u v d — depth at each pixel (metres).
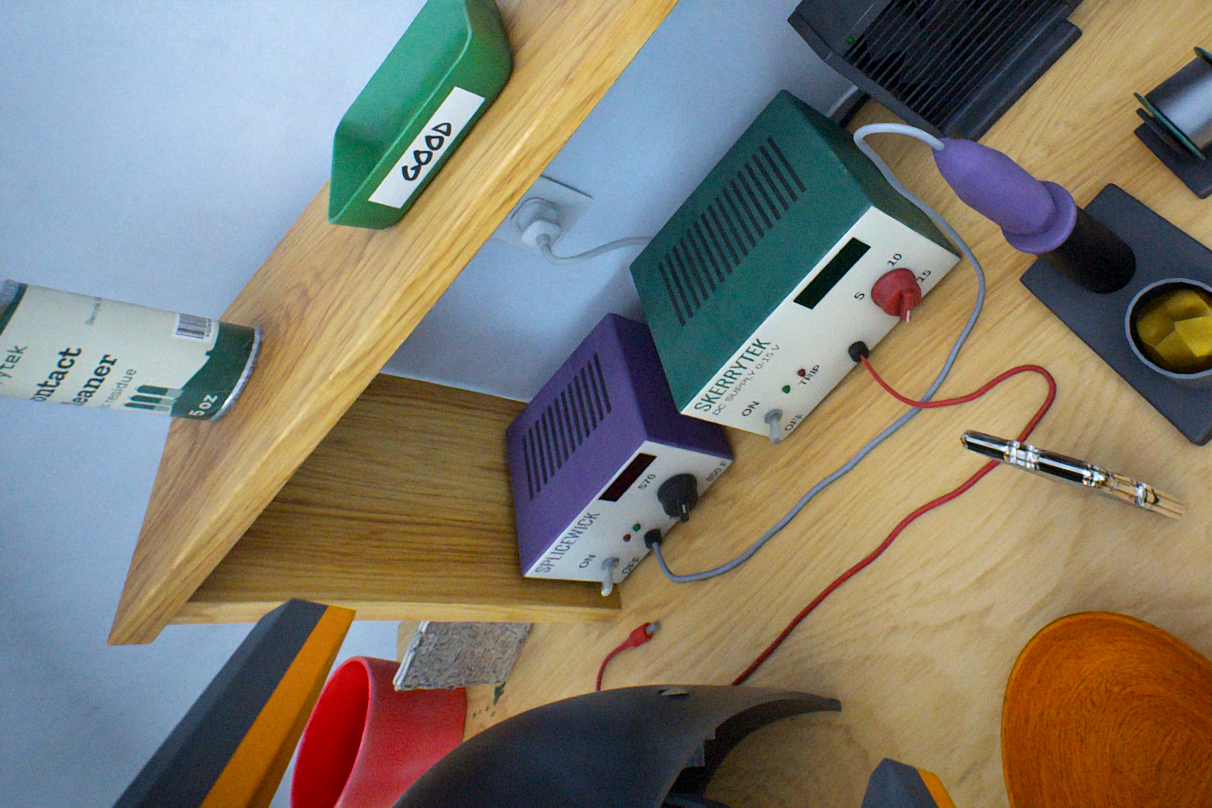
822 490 0.574
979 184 0.384
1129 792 0.394
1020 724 0.400
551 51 0.393
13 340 0.432
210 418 0.494
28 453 0.629
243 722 0.077
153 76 0.511
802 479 0.590
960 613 0.479
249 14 0.509
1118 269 0.462
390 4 0.533
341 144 0.480
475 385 0.754
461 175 0.407
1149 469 0.441
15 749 0.793
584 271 0.725
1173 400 0.435
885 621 0.508
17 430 0.615
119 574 0.724
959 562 0.490
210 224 0.576
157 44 0.502
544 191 0.653
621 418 0.605
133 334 0.464
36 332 0.438
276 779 0.090
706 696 0.396
